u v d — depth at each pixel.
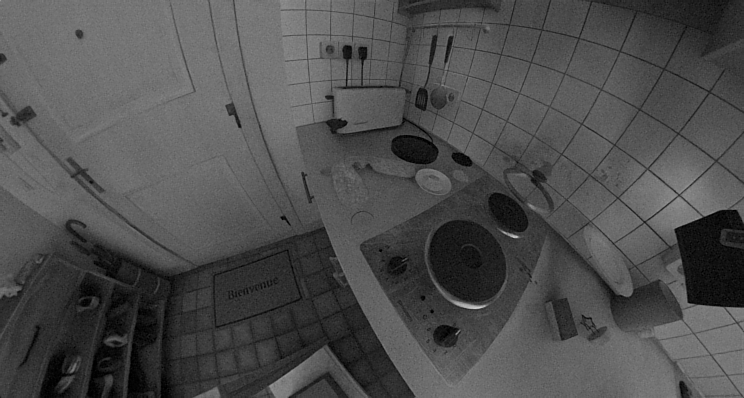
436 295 0.210
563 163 0.271
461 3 0.307
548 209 0.230
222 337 0.461
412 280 0.230
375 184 0.409
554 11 0.146
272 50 0.412
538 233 0.300
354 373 0.499
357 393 0.359
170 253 0.521
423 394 0.098
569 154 0.251
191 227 0.573
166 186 0.395
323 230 1.220
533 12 0.187
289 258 0.989
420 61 0.608
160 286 0.437
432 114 0.668
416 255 0.266
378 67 0.669
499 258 0.245
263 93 0.494
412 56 0.634
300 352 0.312
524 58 0.272
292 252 1.034
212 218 0.642
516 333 0.143
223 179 0.583
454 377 0.110
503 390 0.080
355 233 0.297
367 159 0.448
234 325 0.542
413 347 0.151
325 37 0.472
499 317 0.169
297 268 0.949
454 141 0.611
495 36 0.309
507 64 0.322
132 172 0.254
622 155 0.129
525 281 0.210
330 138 0.585
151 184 0.335
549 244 0.274
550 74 0.232
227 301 0.636
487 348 0.134
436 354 0.139
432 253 0.258
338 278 0.296
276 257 0.973
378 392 0.422
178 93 0.283
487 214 0.346
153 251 0.436
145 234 0.373
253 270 0.855
